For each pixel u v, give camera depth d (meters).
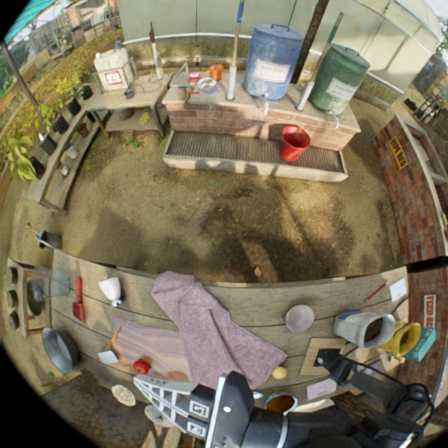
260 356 0.431
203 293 0.480
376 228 1.678
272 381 0.390
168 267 1.176
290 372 0.414
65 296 0.327
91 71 2.041
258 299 0.524
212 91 1.276
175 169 1.518
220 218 1.426
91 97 1.211
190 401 0.075
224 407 0.071
